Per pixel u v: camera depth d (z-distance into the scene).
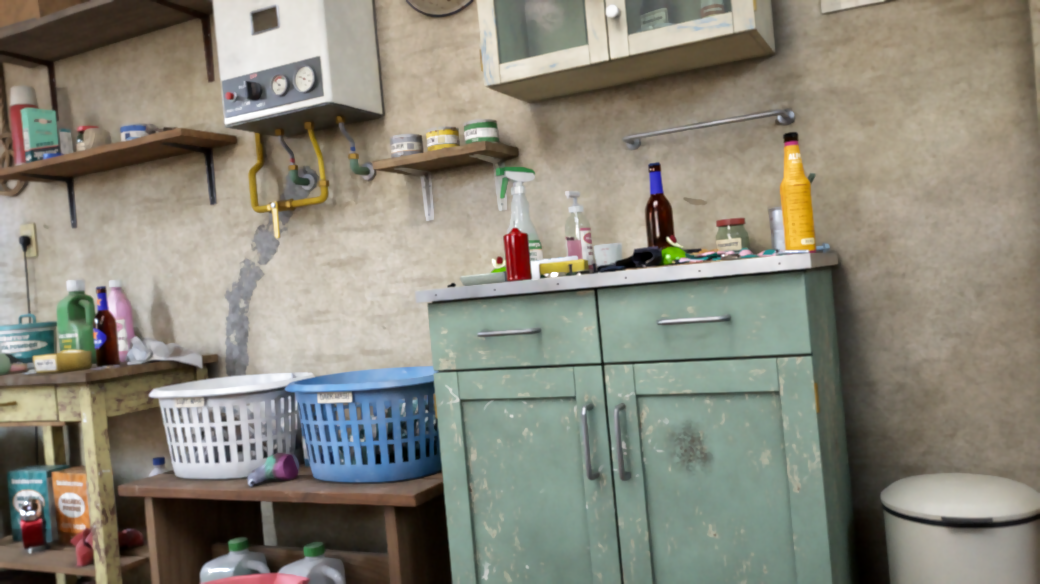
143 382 2.393
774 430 1.466
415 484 1.889
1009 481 1.560
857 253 1.798
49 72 2.889
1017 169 1.663
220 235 2.594
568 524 1.646
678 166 1.958
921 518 1.497
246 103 2.205
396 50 2.283
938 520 1.474
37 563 2.390
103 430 2.258
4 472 3.111
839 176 1.806
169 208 2.683
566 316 1.620
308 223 2.442
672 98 1.957
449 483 1.753
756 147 1.879
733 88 1.895
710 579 1.528
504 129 2.151
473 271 2.210
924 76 1.727
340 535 2.442
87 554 2.329
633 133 2.002
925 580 1.500
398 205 2.303
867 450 1.807
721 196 1.918
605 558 1.607
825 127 1.814
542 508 1.670
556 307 1.628
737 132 1.896
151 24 2.612
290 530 2.524
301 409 2.027
